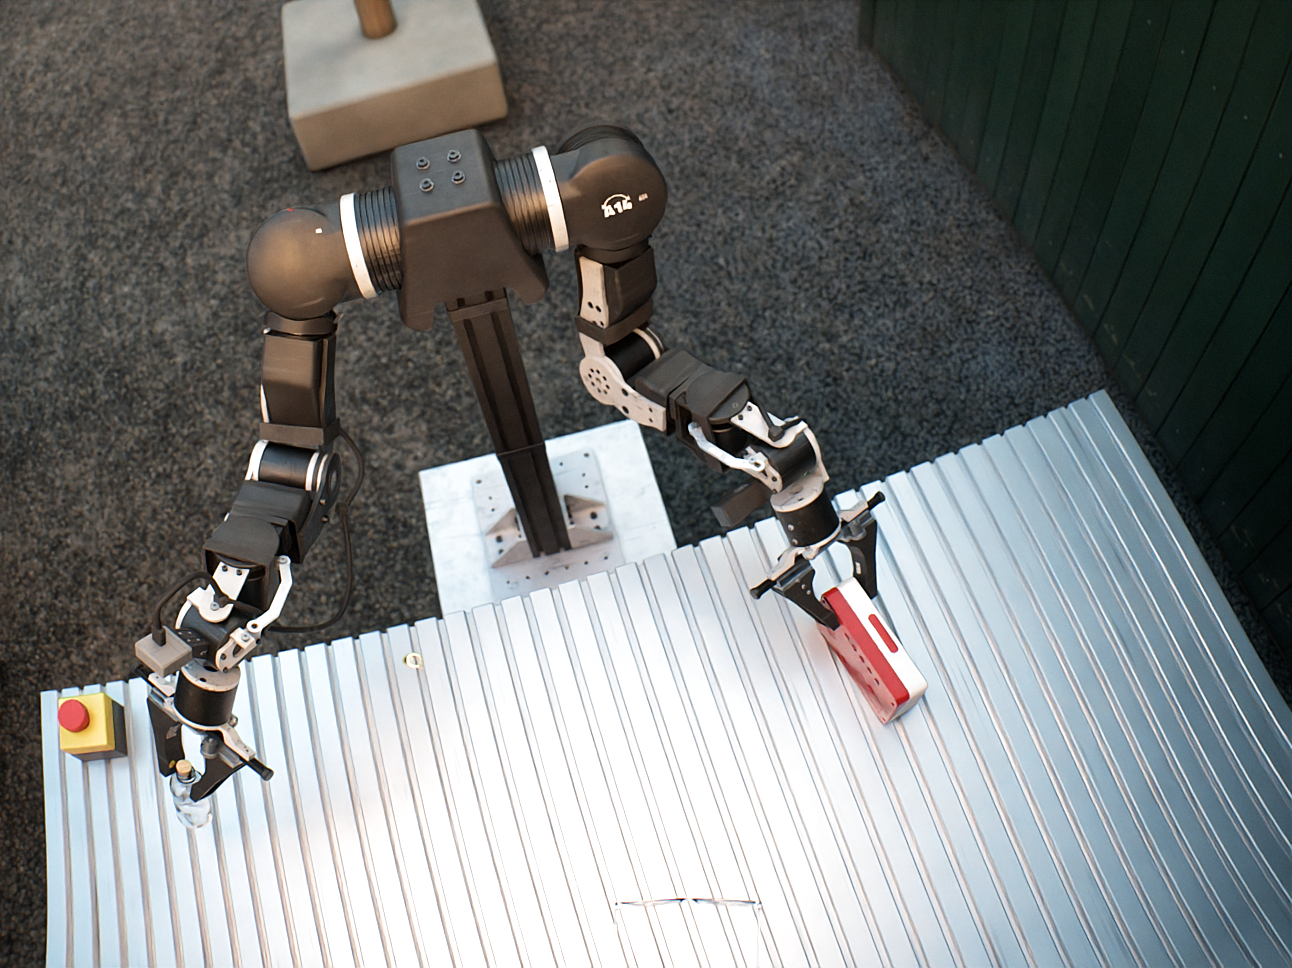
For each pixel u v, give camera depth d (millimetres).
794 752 942
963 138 2524
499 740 1002
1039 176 2195
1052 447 1144
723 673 1017
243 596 846
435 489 1565
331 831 936
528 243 956
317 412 965
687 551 1125
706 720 982
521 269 967
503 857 896
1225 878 752
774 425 940
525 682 1035
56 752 991
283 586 828
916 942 782
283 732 1015
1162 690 901
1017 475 1126
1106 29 1785
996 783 875
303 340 942
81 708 959
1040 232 2252
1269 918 725
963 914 784
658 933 831
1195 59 1537
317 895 883
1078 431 1152
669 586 1097
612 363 1062
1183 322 1751
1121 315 1977
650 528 1478
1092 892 770
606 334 1040
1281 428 1480
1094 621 979
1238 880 753
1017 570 1054
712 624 1059
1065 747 885
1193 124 1591
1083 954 732
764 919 827
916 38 2632
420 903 864
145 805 947
